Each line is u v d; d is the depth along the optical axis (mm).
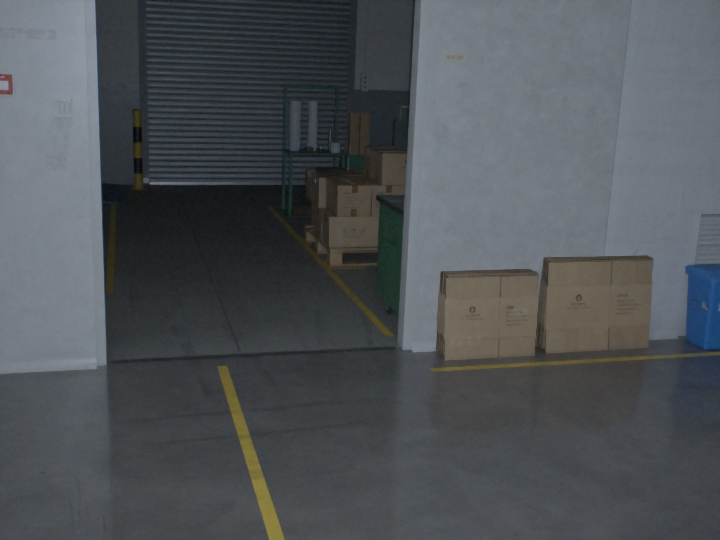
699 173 5098
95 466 3374
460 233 4792
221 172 10581
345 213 6694
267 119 10583
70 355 4393
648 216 5078
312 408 4014
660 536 3035
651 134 4954
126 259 6700
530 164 4802
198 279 6200
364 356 4742
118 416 3840
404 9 10751
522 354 4843
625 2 4720
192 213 8708
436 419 3947
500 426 3900
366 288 6142
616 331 5013
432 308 4856
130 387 4174
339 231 6714
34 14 3978
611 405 4195
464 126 4649
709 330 5043
